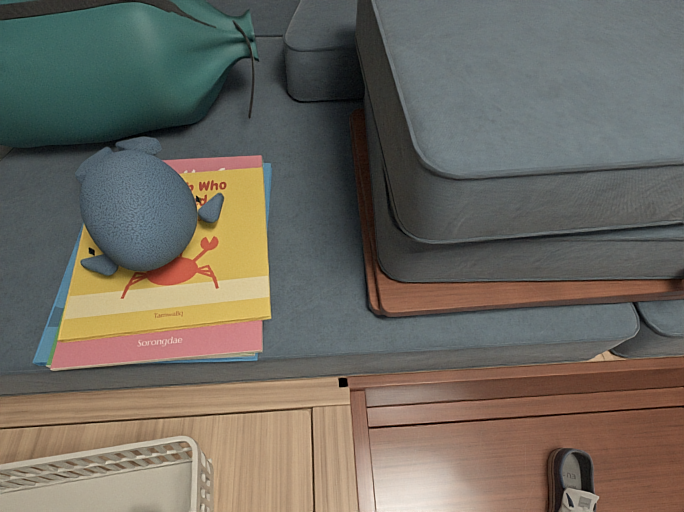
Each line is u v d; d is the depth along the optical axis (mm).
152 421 506
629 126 303
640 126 303
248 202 511
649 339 511
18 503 454
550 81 322
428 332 473
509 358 523
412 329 474
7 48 450
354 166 580
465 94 313
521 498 599
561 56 339
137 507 456
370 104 445
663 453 637
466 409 661
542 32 356
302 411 518
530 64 333
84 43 458
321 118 646
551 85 320
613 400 677
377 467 613
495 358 514
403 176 334
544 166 289
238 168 551
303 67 603
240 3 812
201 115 601
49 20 453
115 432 498
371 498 484
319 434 505
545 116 304
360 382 539
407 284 464
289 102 664
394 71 339
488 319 484
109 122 527
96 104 500
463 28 357
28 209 539
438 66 332
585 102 312
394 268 441
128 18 457
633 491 609
